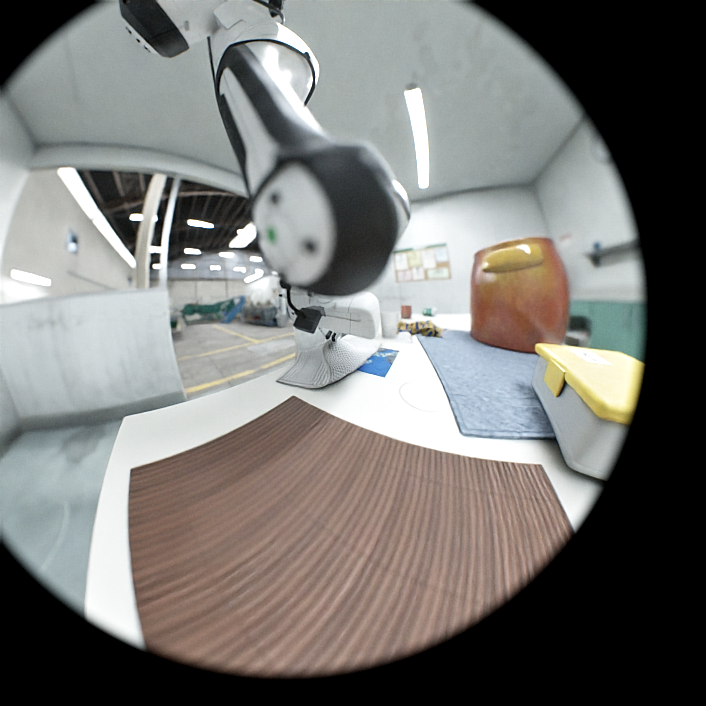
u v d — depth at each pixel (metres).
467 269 1.097
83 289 2.844
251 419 0.139
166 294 0.946
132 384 0.708
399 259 1.957
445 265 1.368
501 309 0.113
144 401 0.751
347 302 0.209
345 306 0.203
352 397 0.164
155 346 0.879
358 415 0.128
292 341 3.207
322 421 0.126
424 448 0.058
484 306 0.163
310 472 0.070
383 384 0.176
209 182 1.099
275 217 0.057
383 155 0.874
